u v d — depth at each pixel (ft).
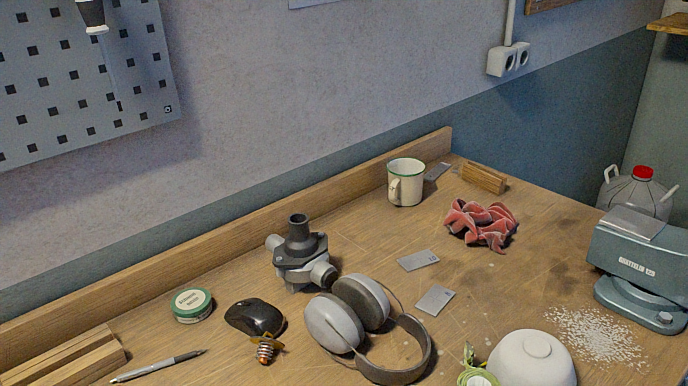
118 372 2.377
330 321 2.306
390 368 2.352
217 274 2.996
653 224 2.612
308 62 3.062
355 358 2.279
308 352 2.453
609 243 2.645
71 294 2.531
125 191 2.571
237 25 2.657
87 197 2.449
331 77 3.230
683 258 2.377
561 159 6.247
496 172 3.700
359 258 3.086
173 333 2.589
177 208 2.815
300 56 3.006
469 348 2.265
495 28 4.263
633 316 2.533
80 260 2.540
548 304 2.681
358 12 3.184
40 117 2.105
